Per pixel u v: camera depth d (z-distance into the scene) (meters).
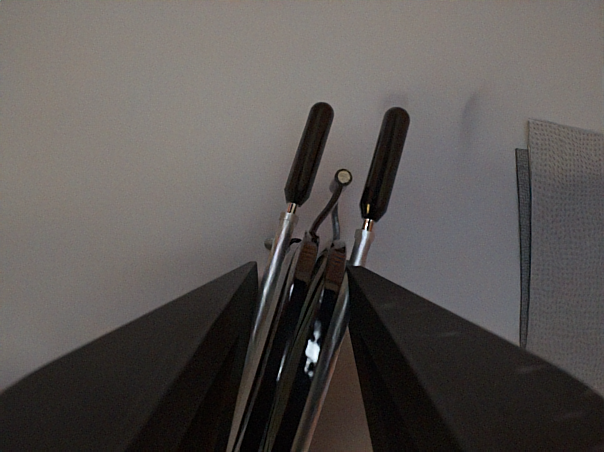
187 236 0.128
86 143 0.131
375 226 0.133
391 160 0.098
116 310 0.123
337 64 0.141
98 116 0.132
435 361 0.055
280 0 0.144
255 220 0.131
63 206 0.127
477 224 0.136
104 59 0.136
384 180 0.098
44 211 0.126
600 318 0.131
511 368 0.051
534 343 0.127
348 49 0.142
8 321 0.120
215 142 0.134
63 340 0.120
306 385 0.081
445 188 0.137
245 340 0.093
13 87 0.132
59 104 0.132
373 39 0.144
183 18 0.140
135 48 0.137
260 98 0.137
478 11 0.150
